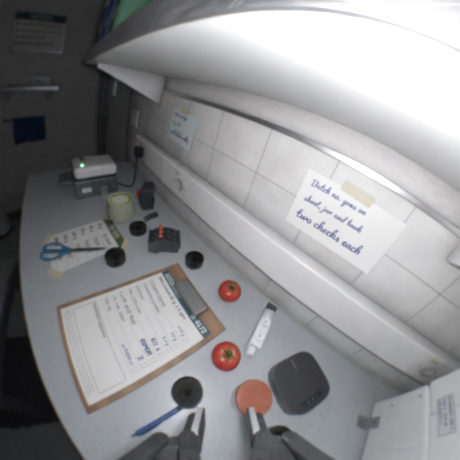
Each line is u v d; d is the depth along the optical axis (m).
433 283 0.231
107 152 1.316
